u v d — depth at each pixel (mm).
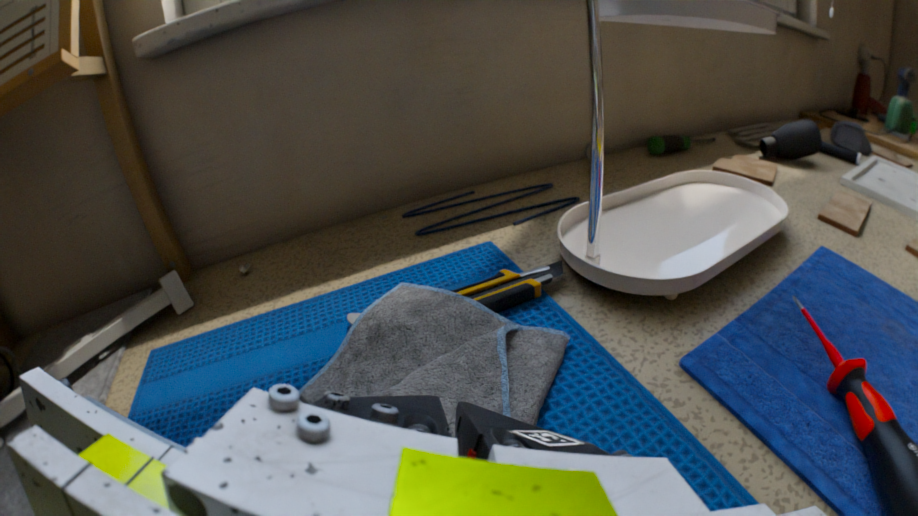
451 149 494
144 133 328
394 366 236
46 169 278
